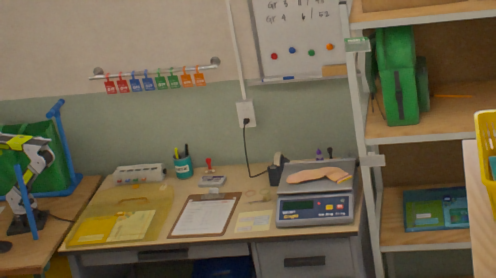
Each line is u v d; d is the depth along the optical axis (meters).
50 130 4.035
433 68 3.868
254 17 3.901
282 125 4.085
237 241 3.578
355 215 3.602
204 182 3.993
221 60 4.003
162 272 4.435
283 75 3.980
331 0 3.836
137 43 4.018
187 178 4.082
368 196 3.617
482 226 1.706
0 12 4.035
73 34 4.035
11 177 4.102
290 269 3.634
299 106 4.042
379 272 3.735
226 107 4.083
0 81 4.157
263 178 3.985
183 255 3.633
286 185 3.682
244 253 3.631
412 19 3.336
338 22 3.868
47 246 3.725
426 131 3.493
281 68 3.973
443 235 3.685
